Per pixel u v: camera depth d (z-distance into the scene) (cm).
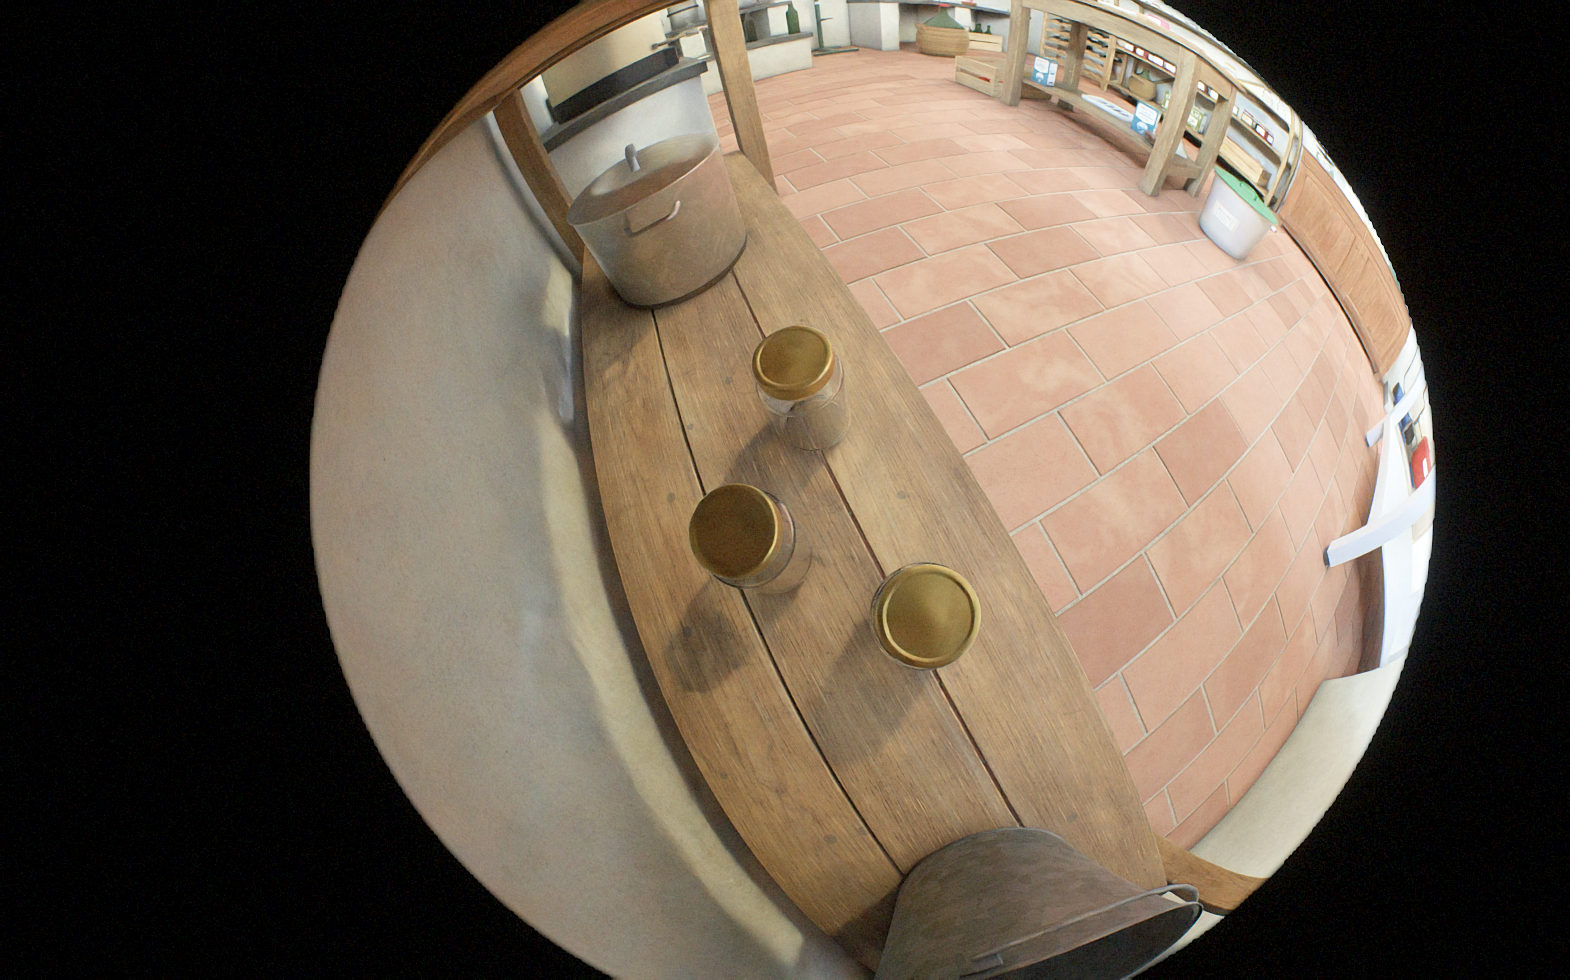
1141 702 47.5
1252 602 50.3
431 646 15.3
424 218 14.6
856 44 174.6
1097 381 65.7
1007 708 34.7
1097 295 72.9
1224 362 67.3
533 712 24.4
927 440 44.3
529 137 33.4
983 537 40.5
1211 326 71.2
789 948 24.8
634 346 51.1
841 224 81.6
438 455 23.9
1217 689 46.1
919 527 41.2
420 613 15.4
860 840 30.4
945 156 93.4
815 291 52.3
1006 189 86.6
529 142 34.7
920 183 87.4
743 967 15.4
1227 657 47.8
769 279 53.6
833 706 35.6
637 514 42.7
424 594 16.9
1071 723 33.6
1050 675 35.5
